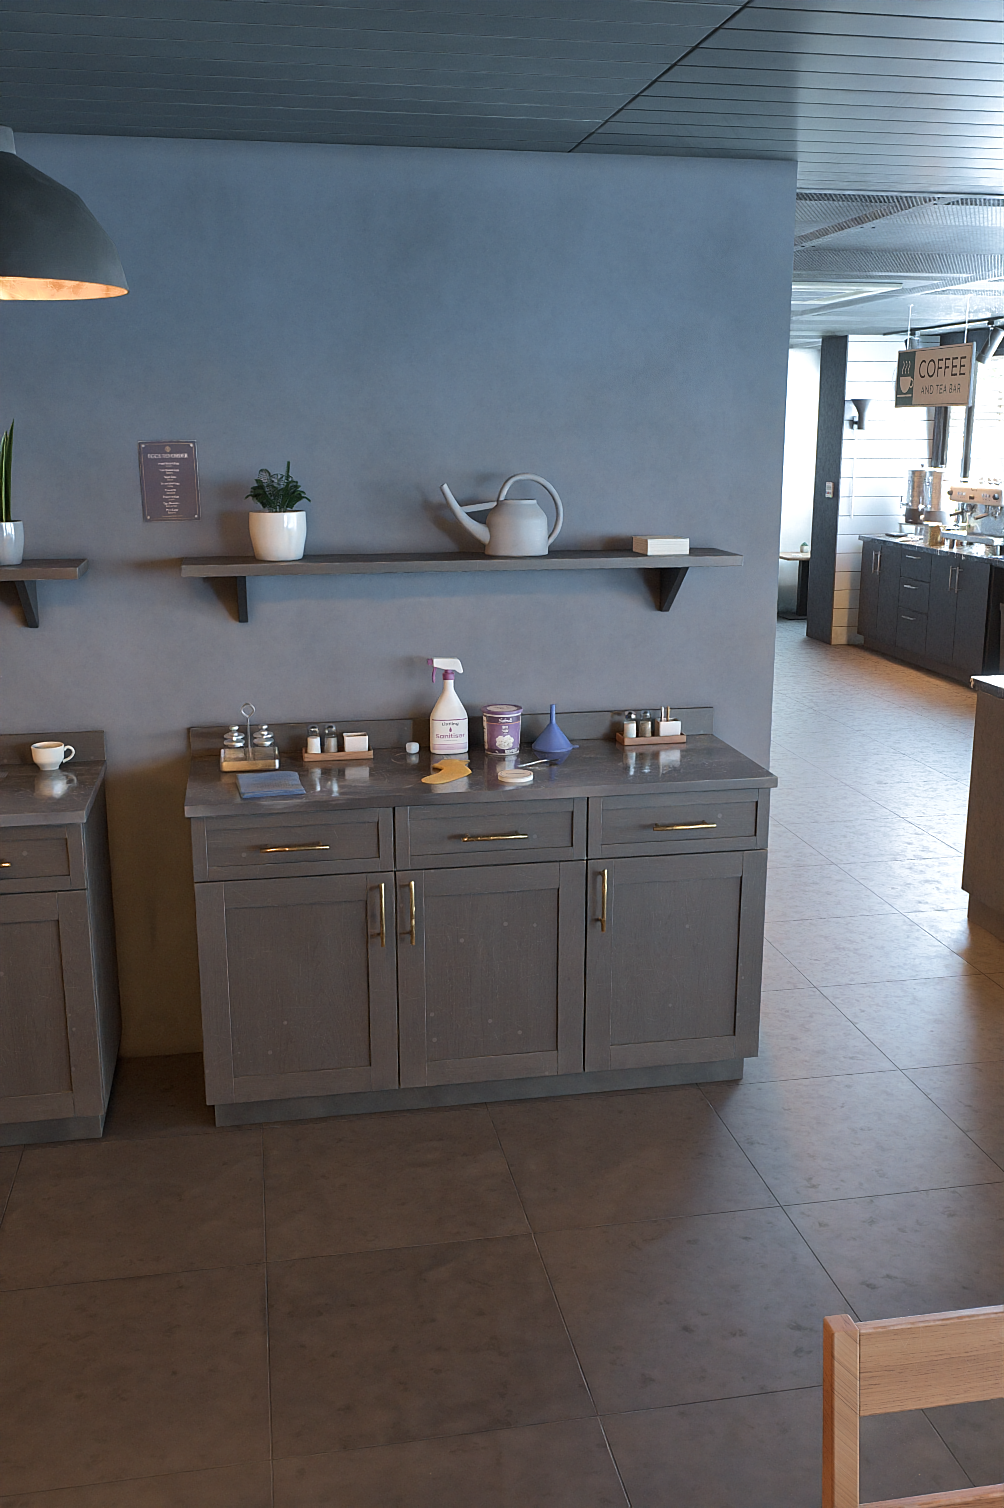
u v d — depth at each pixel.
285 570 3.499
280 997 3.477
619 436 3.821
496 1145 3.491
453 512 3.657
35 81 2.875
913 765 7.391
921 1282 2.933
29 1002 3.359
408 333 3.651
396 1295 2.889
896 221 4.838
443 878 3.476
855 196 4.305
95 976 3.391
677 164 3.679
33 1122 3.487
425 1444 2.467
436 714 3.785
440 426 3.723
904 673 10.133
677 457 3.865
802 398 13.019
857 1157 3.433
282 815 3.360
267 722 3.823
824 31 2.509
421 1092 3.670
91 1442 2.472
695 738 4.002
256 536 3.539
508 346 3.707
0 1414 2.542
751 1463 2.421
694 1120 3.616
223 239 3.512
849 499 11.182
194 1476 2.392
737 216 3.741
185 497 3.639
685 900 3.626
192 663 3.747
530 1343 2.738
